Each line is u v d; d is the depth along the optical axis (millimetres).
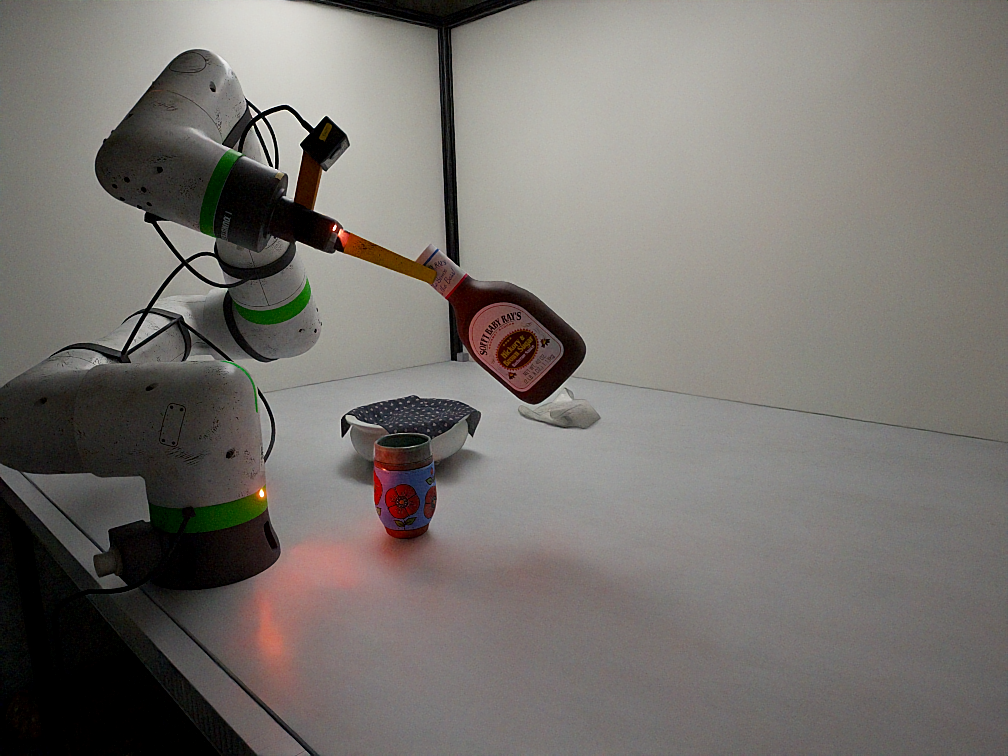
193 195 800
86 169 1600
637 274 1840
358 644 710
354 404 1774
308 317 1210
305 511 1070
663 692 623
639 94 1759
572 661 672
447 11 2297
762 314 1614
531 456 1309
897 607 752
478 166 2202
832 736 563
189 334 1176
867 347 1463
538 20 1951
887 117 1376
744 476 1170
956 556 865
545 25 1937
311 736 579
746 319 1644
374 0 2010
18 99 1500
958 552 875
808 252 1521
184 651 712
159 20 1667
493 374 918
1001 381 1305
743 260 1628
